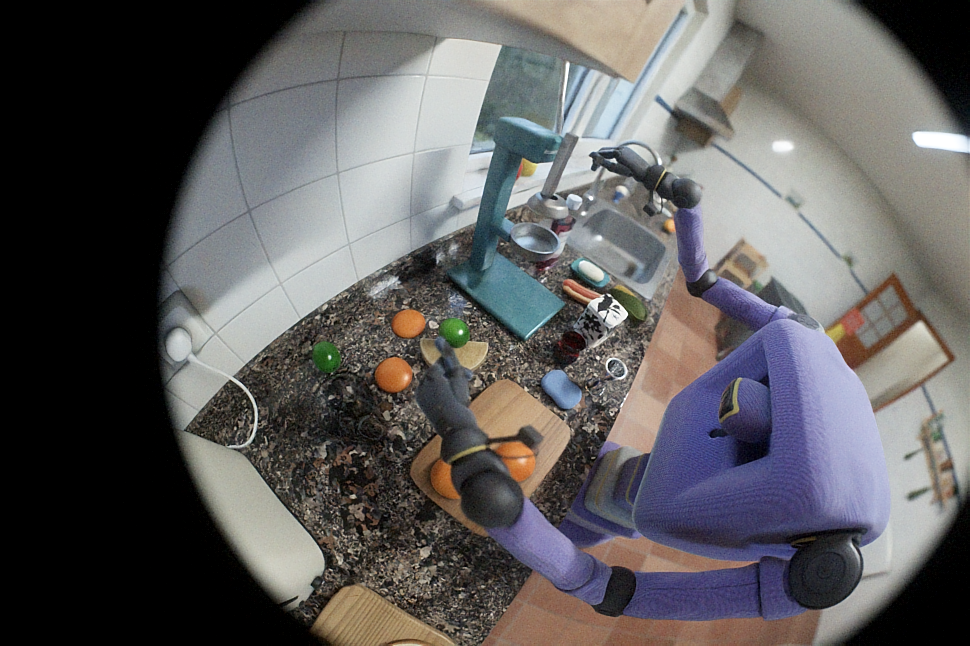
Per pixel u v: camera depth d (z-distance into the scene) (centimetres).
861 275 227.9
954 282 99.3
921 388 140.9
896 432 150.0
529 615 66.1
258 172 13.3
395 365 40.5
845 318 197.8
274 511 13.2
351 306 42.7
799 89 128.9
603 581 25.2
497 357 52.8
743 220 279.5
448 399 27.6
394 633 12.1
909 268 178.3
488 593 24.2
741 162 240.6
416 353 45.4
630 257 136.0
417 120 31.4
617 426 152.0
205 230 9.0
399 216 43.7
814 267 261.6
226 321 16.3
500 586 25.7
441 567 24.5
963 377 84.8
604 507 68.4
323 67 11.8
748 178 247.6
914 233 142.5
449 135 40.0
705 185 277.4
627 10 10.2
